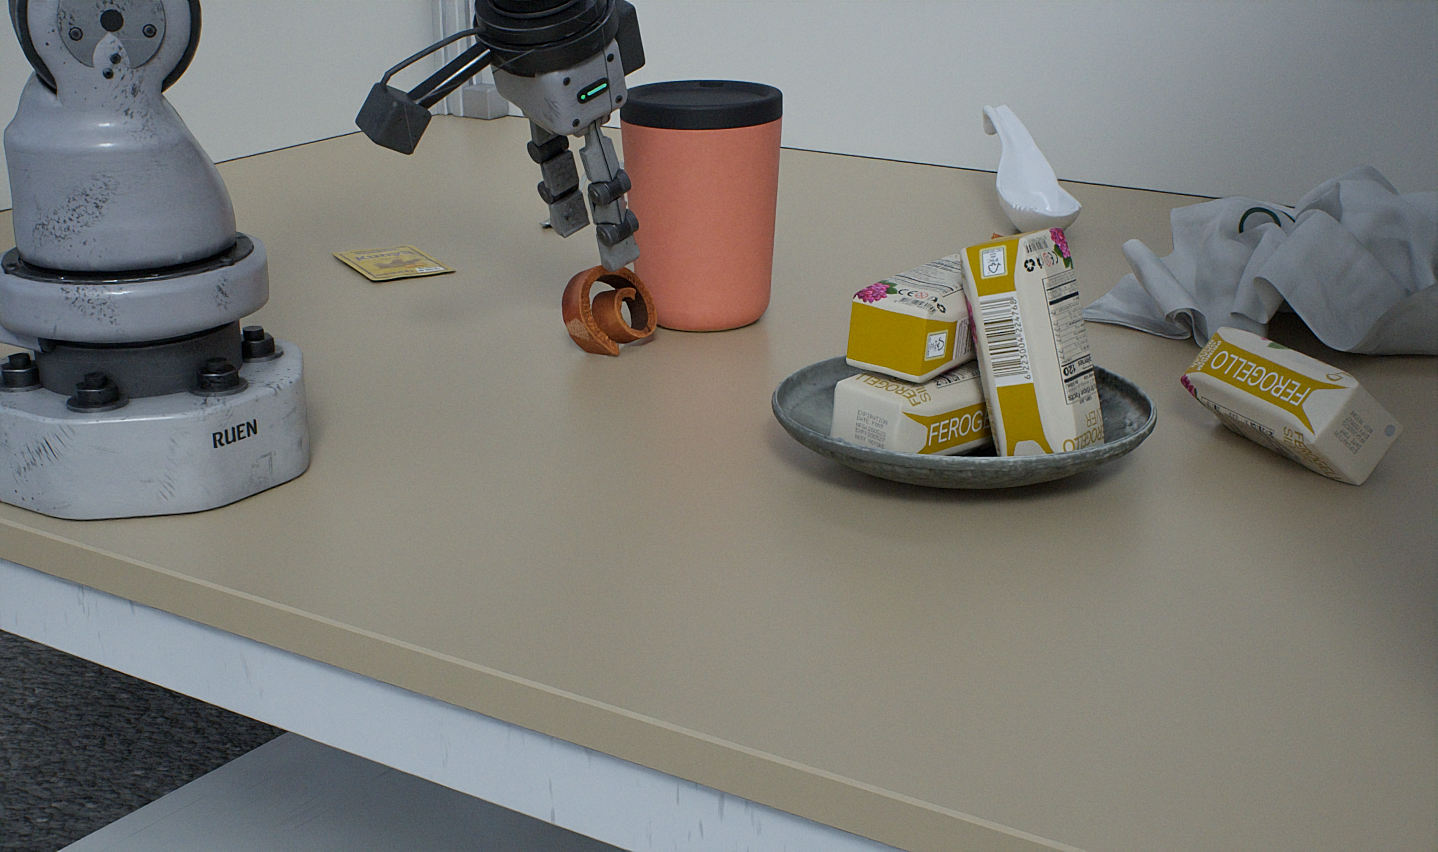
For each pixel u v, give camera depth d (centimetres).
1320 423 90.2
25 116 88.5
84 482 88.9
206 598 83.3
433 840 163.3
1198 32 145.3
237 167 163.0
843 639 77.1
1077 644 76.4
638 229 115.5
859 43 161.2
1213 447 97.1
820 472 94.5
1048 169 140.3
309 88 171.3
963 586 81.7
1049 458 86.7
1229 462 95.1
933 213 144.5
